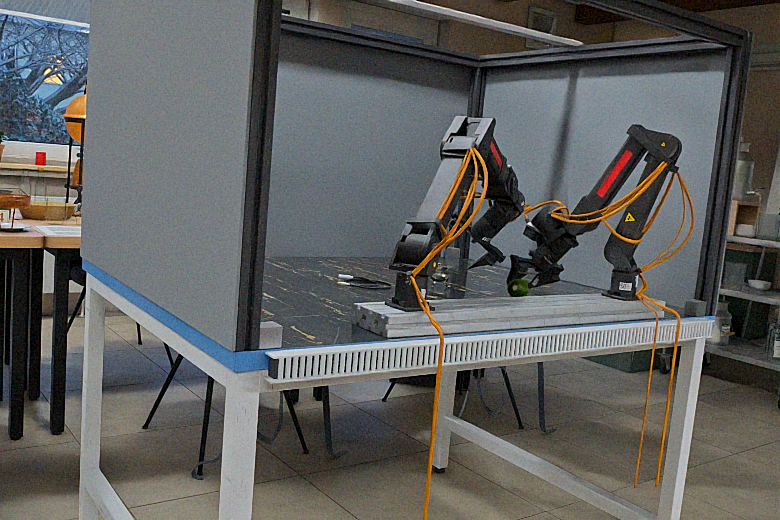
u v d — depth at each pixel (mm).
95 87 1843
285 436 2987
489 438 2528
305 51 2250
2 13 4280
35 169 4353
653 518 2016
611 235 1768
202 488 2458
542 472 2326
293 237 2320
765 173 6022
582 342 1581
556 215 1816
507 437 3197
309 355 1201
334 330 1366
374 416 3319
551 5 6659
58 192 4591
